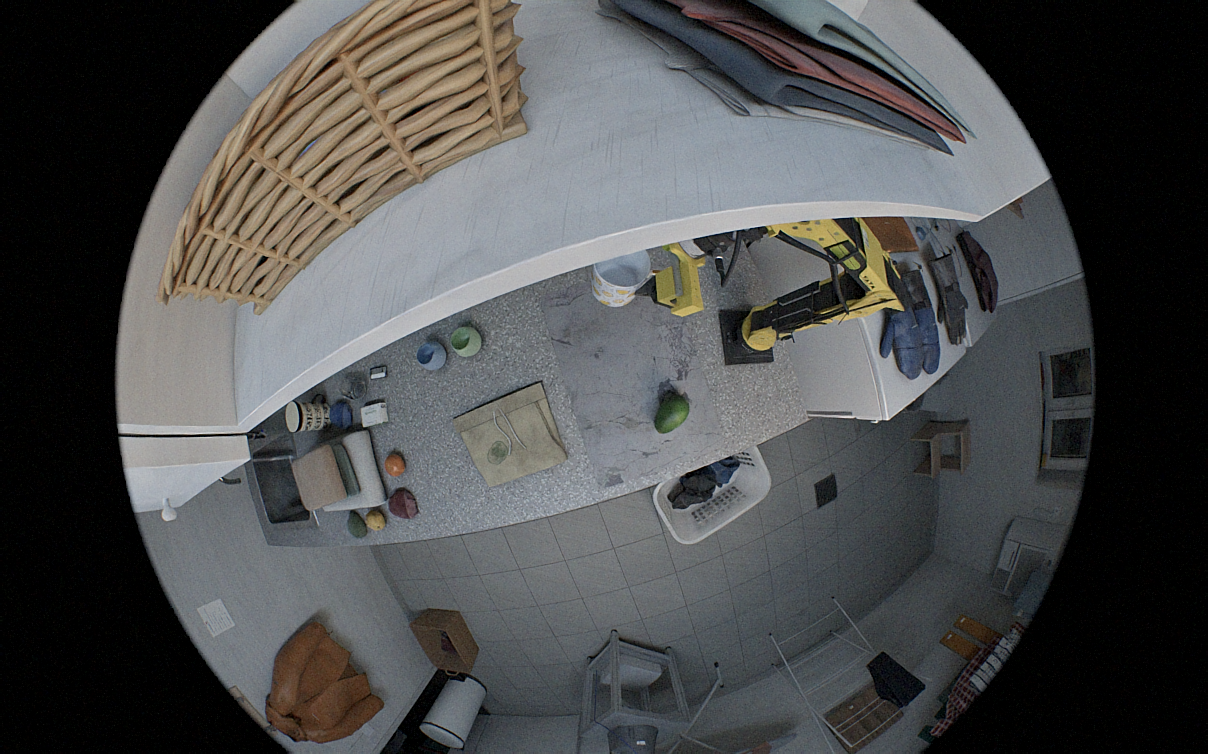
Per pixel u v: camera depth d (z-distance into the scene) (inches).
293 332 3.73
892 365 18.90
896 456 61.98
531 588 60.68
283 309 3.78
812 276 23.97
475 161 3.92
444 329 29.37
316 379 4.17
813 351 27.67
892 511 60.56
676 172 3.85
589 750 40.90
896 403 18.64
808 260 23.64
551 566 61.18
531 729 48.81
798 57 1.97
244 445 4.04
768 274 31.23
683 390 28.58
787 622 58.59
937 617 28.93
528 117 3.99
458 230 3.80
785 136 3.96
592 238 3.77
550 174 3.86
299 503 37.21
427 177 3.91
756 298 29.40
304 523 27.36
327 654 23.14
